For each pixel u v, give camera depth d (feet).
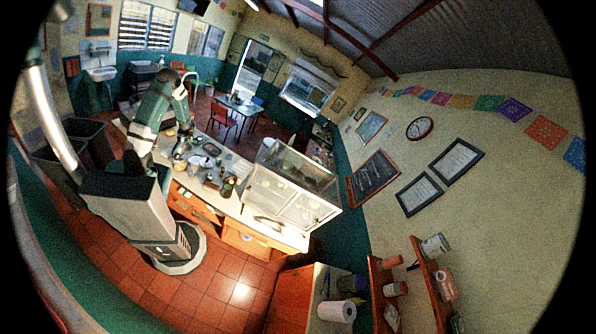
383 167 4.342
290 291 2.969
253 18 9.371
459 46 1.825
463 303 0.711
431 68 3.649
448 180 2.052
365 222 3.788
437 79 3.314
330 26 5.490
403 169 3.482
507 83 0.982
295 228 3.028
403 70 5.559
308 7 5.530
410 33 2.969
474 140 1.723
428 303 1.152
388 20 3.180
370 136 6.338
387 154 4.514
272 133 12.452
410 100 4.492
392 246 2.532
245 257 4.262
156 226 1.178
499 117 1.211
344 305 1.677
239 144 8.813
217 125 8.986
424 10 1.616
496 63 1.127
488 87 1.475
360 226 3.878
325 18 5.289
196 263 2.864
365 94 10.483
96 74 2.295
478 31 1.016
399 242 2.435
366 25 4.353
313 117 12.774
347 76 11.116
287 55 11.052
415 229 2.266
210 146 3.513
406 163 3.473
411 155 3.417
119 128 2.039
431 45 2.683
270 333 2.301
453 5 1.042
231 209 2.629
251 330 2.500
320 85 11.876
